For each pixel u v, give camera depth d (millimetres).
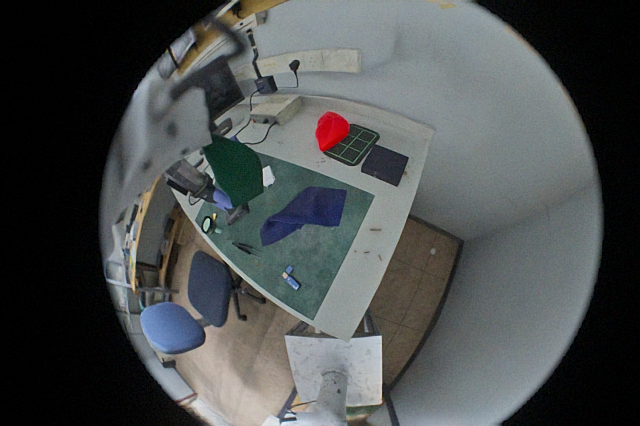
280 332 939
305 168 431
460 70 202
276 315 982
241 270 345
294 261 354
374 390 365
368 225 380
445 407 236
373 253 360
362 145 452
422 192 835
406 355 866
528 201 383
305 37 241
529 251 380
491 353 301
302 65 340
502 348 263
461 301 761
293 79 448
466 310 667
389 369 830
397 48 229
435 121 416
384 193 405
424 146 458
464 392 243
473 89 230
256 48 265
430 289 1027
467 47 120
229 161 142
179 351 186
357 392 363
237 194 183
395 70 307
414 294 1023
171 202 1035
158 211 842
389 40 210
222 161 132
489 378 198
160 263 788
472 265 831
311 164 438
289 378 789
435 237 1147
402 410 419
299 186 413
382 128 483
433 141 499
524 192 373
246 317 950
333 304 326
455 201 738
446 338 674
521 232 473
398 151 449
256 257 356
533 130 171
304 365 410
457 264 1010
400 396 565
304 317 315
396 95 396
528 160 265
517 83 103
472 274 789
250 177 188
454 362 468
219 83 307
